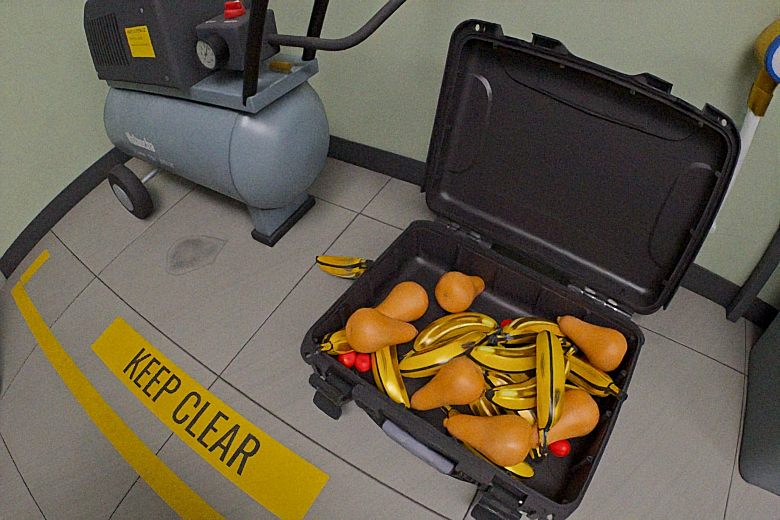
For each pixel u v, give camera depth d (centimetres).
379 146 92.4
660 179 51.2
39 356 66.1
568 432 49.1
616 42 50.2
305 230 86.1
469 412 58.7
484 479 44.5
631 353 55.3
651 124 48.5
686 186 48.7
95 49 61.7
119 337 69.5
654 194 52.7
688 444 51.7
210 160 63.0
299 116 63.1
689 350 62.9
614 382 54.6
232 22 49.5
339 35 75.7
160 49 52.2
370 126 89.4
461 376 52.3
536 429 49.6
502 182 67.2
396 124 85.2
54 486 48.5
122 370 64.9
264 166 62.4
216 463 54.8
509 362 54.8
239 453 55.9
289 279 77.5
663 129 47.7
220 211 91.7
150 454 55.1
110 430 57.3
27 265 84.0
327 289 75.6
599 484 50.3
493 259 66.7
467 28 55.2
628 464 51.6
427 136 83.3
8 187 73.6
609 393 50.6
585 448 51.4
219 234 86.6
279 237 83.8
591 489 50.0
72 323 71.8
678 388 58.4
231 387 63.1
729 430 51.3
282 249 82.7
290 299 74.3
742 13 33.2
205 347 68.1
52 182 88.5
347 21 72.4
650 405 57.3
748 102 38.1
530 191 64.9
